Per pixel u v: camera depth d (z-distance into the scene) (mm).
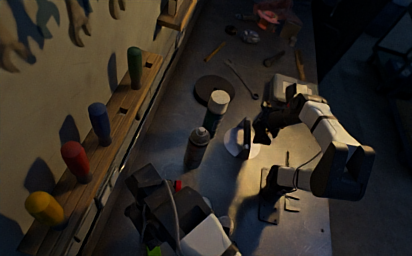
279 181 749
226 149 959
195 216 355
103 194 614
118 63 540
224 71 1212
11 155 299
